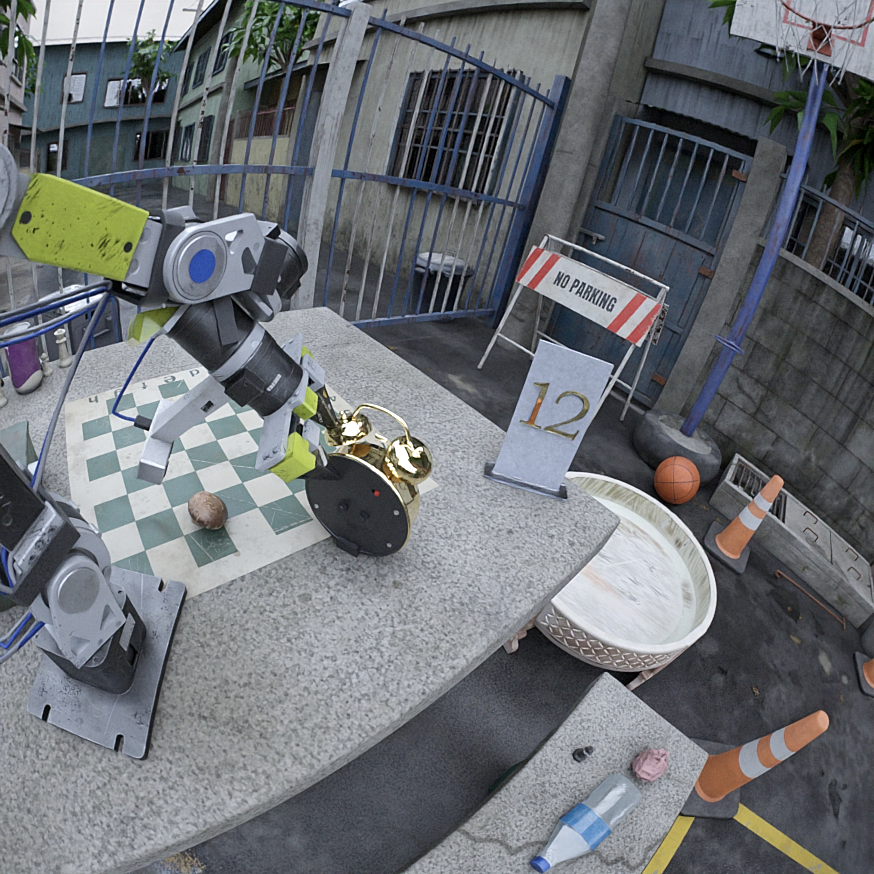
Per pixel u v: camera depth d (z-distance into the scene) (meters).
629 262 2.507
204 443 0.514
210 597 0.349
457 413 0.720
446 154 3.054
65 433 0.446
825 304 1.614
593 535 0.547
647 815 0.443
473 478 0.589
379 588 0.412
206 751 0.234
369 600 0.397
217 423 0.553
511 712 0.980
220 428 0.546
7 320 0.144
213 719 0.259
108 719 0.211
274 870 0.513
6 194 0.077
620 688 0.653
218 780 0.219
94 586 0.202
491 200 2.515
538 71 2.298
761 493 1.537
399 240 3.912
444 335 2.986
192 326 0.255
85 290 0.193
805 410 1.882
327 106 1.441
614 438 2.340
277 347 0.315
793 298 1.758
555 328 3.096
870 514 1.628
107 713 0.215
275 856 0.543
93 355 0.613
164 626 0.300
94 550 0.209
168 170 1.185
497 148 2.268
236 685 0.290
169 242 0.182
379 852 0.614
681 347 2.426
